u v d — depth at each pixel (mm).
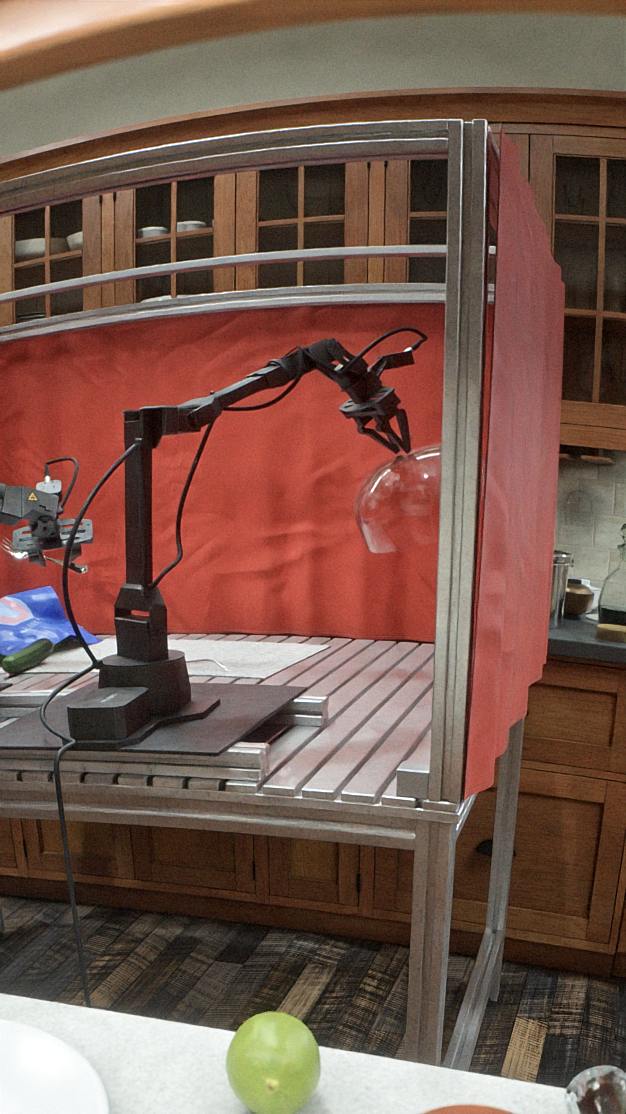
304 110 1554
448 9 93
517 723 2020
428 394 1694
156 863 2715
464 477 900
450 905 1257
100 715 1153
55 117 1869
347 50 1626
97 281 1377
